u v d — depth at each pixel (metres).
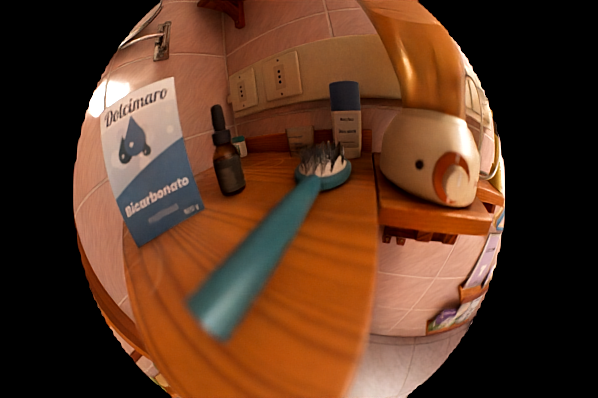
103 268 0.090
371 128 0.238
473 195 0.063
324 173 0.142
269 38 0.236
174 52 0.176
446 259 0.228
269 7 0.191
